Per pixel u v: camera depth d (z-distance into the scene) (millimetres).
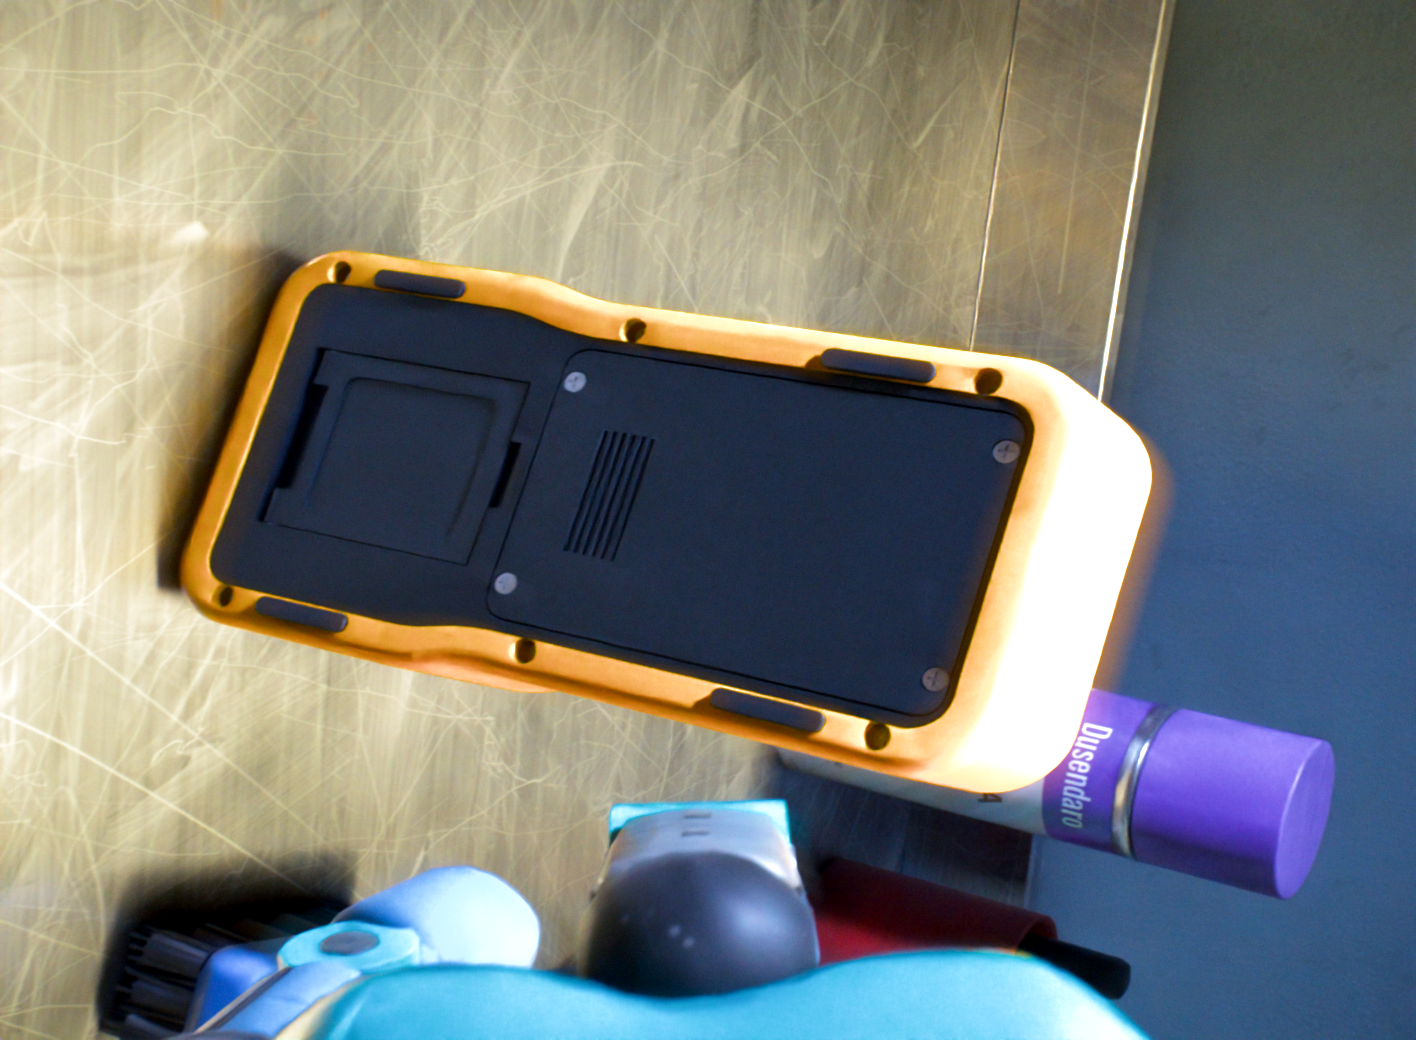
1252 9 816
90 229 456
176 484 494
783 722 414
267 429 496
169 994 508
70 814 490
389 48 526
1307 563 839
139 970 515
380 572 470
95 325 463
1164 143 841
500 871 652
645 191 640
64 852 491
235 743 533
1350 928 856
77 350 460
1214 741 727
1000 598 403
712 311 690
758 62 681
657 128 638
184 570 495
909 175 794
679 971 127
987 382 423
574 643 443
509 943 218
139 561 490
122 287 467
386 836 597
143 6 457
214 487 498
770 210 708
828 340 435
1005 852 909
